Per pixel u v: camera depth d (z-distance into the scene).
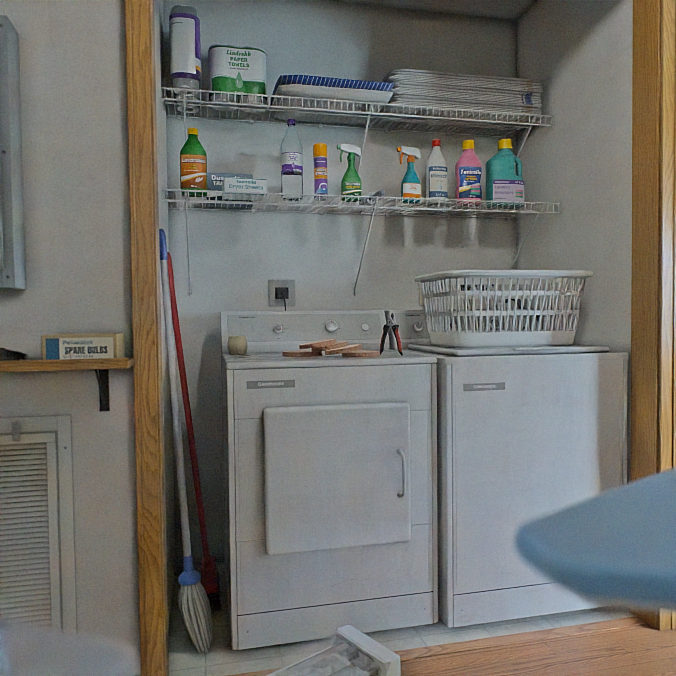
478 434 1.935
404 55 2.649
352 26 2.592
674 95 1.886
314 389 1.848
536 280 2.456
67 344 1.388
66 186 1.504
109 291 1.535
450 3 2.603
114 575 1.559
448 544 1.923
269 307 2.547
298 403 1.838
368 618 1.911
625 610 2.075
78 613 1.541
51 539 1.511
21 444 1.522
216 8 2.460
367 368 1.885
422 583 1.949
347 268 2.619
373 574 1.910
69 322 1.515
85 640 0.367
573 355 2.005
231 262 2.505
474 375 1.925
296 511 1.801
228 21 2.473
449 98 2.432
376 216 2.642
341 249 2.611
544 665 1.754
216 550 2.527
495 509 1.957
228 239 2.500
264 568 1.830
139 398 1.544
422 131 2.670
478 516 1.944
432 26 2.675
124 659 0.346
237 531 1.807
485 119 2.539
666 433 1.918
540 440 1.987
